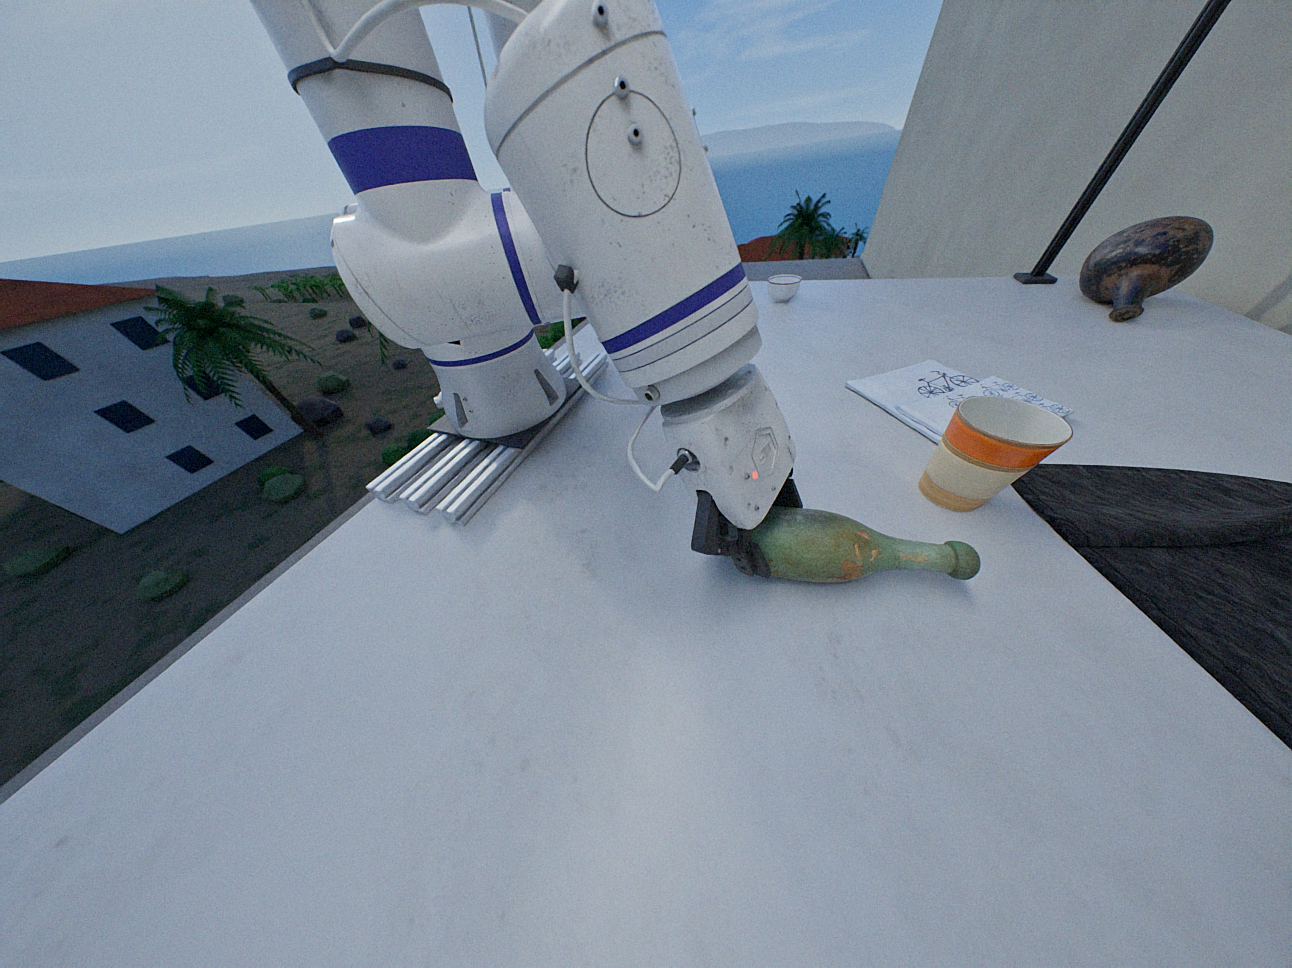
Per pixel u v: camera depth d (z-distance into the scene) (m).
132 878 0.213
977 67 1.851
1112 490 0.340
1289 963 0.152
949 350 0.592
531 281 0.249
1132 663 0.238
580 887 0.190
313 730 0.263
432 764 0.239
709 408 0.202
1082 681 0.234
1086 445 0.394
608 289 0.165
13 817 0.243
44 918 0.204
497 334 0.417
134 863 0.218
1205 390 0.442
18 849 0.229
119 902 0.206
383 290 0.229
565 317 0.178
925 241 2.145
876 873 0.183
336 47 0.171
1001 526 0.328
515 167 0.150
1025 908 0.170
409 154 0.200
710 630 0.286
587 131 0.131
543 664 0.280
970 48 1.979
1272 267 0.604
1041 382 0.494
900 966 0.162
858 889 0.179
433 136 0.204
